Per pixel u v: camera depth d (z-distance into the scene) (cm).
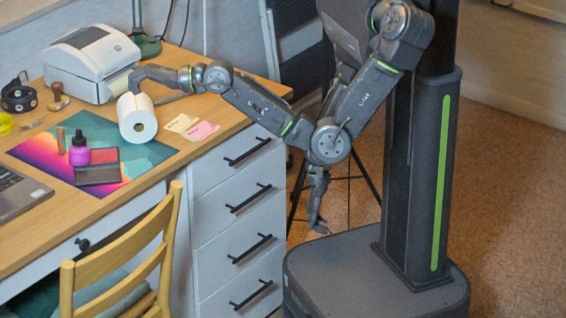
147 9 356.5
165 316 289.5
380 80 265.4
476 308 354.5
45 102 310.9
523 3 426.8
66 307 248.9
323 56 348.5
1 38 313.4
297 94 416.0
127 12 349.8
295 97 415.7
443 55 288.2
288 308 337.8
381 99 266.6
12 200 268.7
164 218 266.7
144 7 355.1
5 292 255.4
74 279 246.7
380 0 267.2
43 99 312.3
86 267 247.1
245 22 397.7
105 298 258.9
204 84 266.4
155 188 286.1
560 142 435.8
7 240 258.2
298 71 414.9
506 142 436.0
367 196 406.3
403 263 324.5
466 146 433.8
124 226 323.4
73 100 311.6
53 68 312.4
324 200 404.4
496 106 457.5
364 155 428.9
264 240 326.1
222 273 321.6
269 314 353.0
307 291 321.7
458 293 320.3
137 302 286.8
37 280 262.6
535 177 415.7
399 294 320.2
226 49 394.2
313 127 269.6
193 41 379.0
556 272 369.0
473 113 454.4
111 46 310.8
